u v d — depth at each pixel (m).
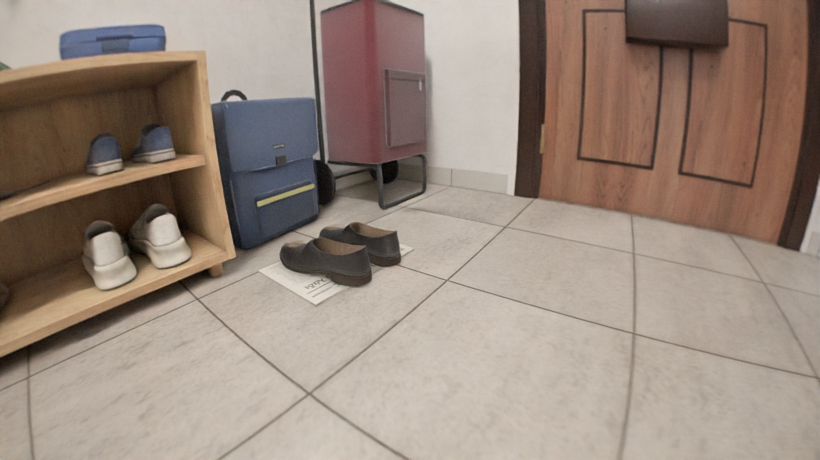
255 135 0.729
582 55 0.872
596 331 0.442
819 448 0.142
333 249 0.670
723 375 0.301
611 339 0.419
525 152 1.088
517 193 1.153
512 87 1.054
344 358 0.430
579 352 0.405
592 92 0.891
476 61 1.100
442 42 1.153
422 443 0.301
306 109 0.852
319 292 0.585
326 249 0.683
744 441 0.204
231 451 0.284
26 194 0.390
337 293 0.586
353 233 0.711
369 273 0.603
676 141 0.776
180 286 0.614
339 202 1.157
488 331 0.471
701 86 0.674
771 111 0.553
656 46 0.721
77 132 0.563
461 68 1.144
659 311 0.462
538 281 0.597
